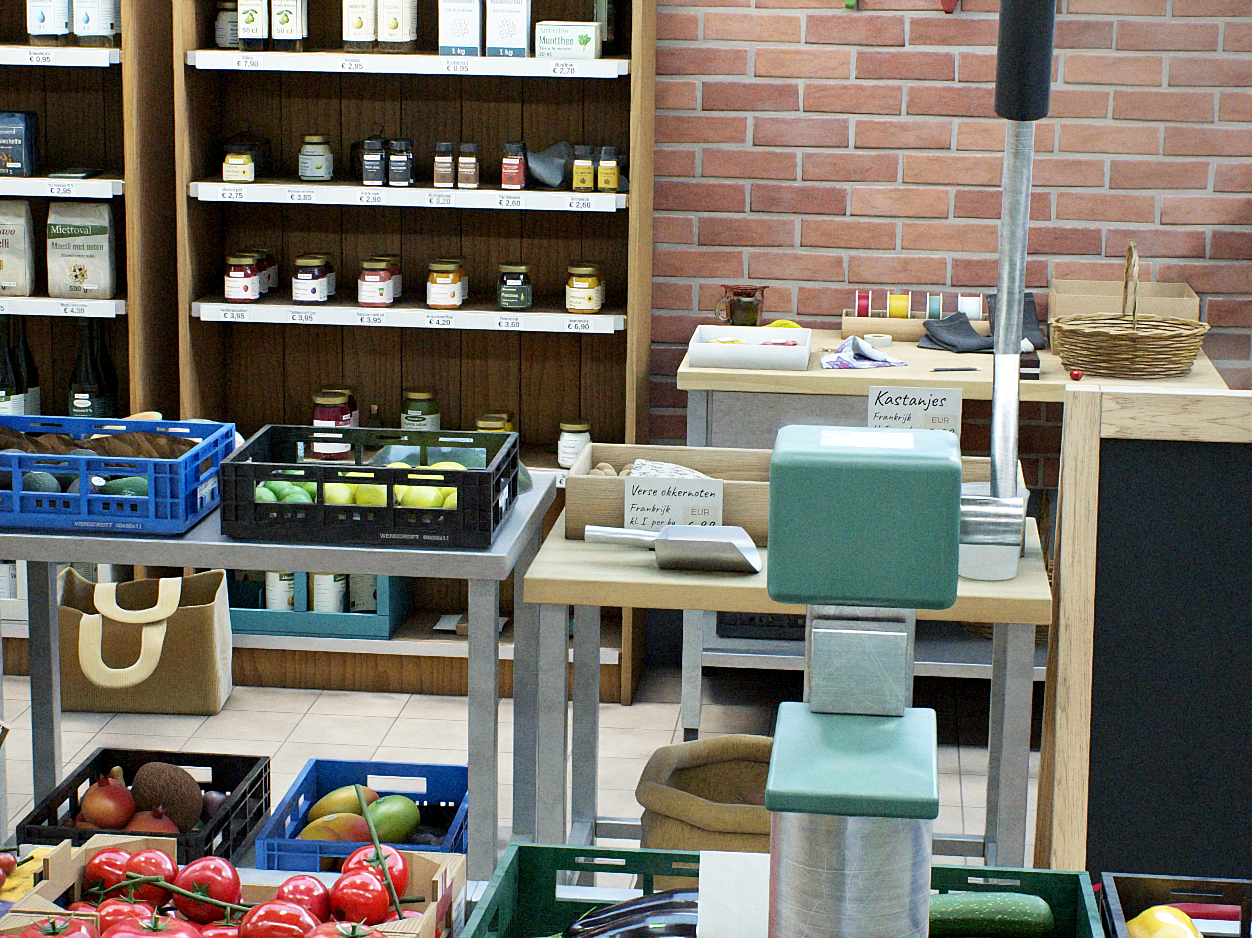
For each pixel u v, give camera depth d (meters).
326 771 4.357
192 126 5.647
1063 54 5.697
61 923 2.452
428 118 5.839
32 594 4.363
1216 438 3.846
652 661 6.066
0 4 5.888
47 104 5.923
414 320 5.615
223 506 3.802
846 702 1.646
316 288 5.655
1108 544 3.863
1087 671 3.850
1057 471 5.879
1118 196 5.745
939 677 6.000
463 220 5.877
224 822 4.110
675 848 3.964
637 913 2.638
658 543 3.814
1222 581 3.845
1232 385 5.802
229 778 4.378
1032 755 5.450
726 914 2.321
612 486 3.996
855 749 1.579
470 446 4.040
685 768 4.211
